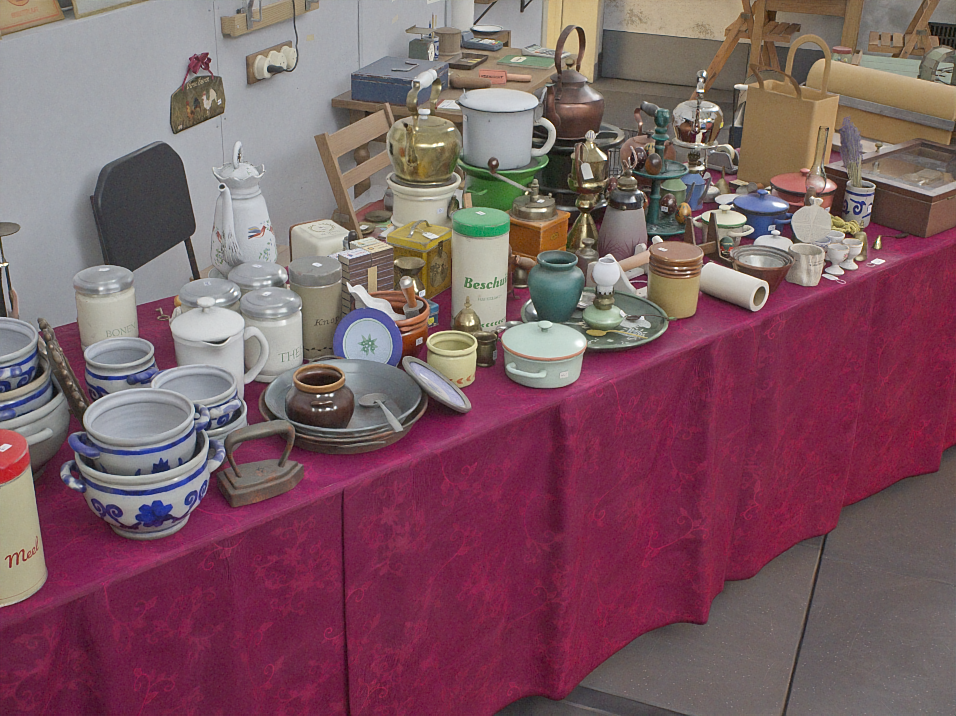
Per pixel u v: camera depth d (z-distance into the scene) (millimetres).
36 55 2848
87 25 2996
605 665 2764
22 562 1672
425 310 2347
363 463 2044
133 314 2375
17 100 2816
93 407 1816
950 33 7117
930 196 3054
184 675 1914
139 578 1782
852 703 2672
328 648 2100
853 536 3255
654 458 2565
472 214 2457
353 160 4510
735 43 7436
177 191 3309
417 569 2165
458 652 2345
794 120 3296
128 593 1777
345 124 4397
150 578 1795
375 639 2168
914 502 3414
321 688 2127
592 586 2554
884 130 3633
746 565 2937
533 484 2348
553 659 2513
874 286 2899
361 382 2259
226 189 2335
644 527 2637
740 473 2783
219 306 2269
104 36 3064
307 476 2002
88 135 3074
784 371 2770
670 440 2610
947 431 3517
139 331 2487
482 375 2348
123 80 3165
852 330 2922
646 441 2513
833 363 2907
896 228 3150
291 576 1986
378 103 4171
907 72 5452
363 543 2061
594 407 2332
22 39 2796
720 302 2697
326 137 3664
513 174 2829
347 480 1996
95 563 1774
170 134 3402
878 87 3622
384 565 2120
